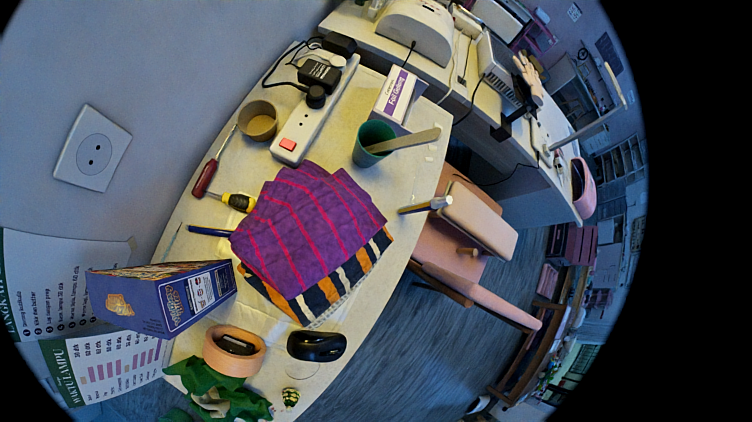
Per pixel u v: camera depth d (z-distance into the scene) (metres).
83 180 0.136
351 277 0.283
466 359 0.813
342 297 0.293
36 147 0.067
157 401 0.651
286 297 0.237
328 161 0.373
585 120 1.137
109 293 0.125
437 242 0.620
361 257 0.294
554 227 0.976
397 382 0.813
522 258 0.993
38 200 0.078
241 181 0.362
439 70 0.441
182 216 0.344
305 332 0.279
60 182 0.107
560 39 0.836
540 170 0.390
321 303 0.261
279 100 0.404
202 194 0.344
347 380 0.837
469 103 0.427
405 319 0.942
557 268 0.918
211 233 0.323
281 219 0.290
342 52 0.356
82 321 0.134
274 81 0.417
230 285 0.291
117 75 0.137
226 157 0.373
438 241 0.621
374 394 0.792
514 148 0.582
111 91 0.139
